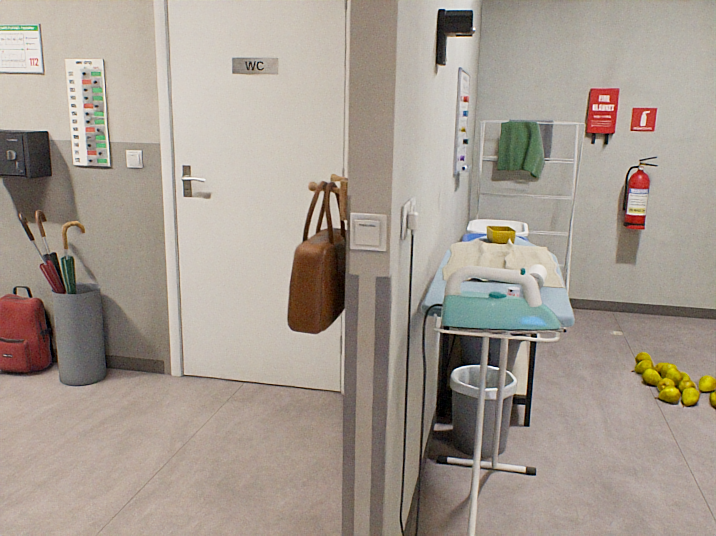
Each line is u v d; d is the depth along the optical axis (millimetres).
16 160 3241
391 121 1438
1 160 3259
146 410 3101
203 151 3200
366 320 1551
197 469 2611
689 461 2744
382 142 1452
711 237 4513
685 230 4538
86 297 3275
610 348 4023
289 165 3122
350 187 1489
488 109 4642
